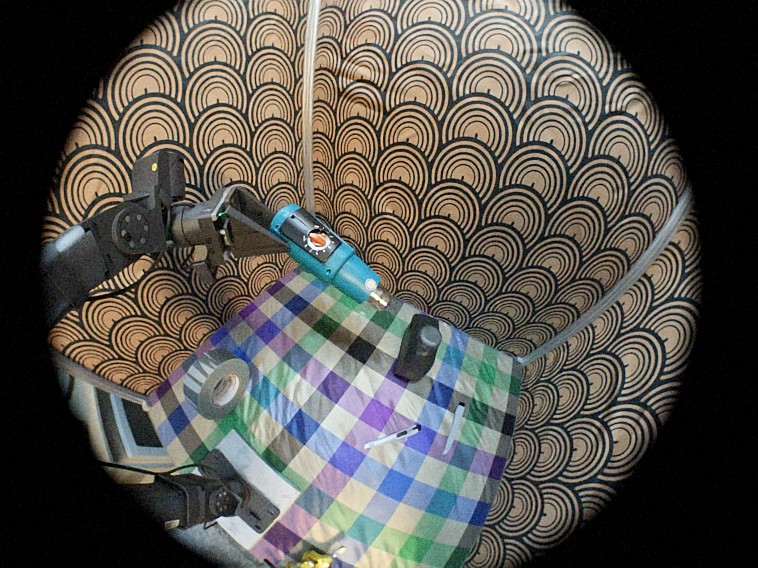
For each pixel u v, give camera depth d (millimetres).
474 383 394
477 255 361
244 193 212
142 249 99
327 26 187
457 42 142
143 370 207
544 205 229
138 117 87
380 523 158
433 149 288
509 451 253
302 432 285
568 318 288
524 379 382
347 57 231
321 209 539
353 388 373
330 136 374
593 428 111
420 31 151
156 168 106
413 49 180
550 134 161
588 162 143
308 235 236
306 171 460
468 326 487
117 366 144
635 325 119
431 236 400
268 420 288
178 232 149
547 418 224
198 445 195
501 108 183
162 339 255
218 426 244
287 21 151
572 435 141
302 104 329
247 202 223
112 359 135
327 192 487
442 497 197
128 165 110
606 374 144
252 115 255
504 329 418
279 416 300
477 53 142
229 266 387
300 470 226
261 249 216
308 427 296
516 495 141
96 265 51
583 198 176
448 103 222
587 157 140
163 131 135
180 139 168
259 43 156
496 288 374
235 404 284
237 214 171
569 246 230
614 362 138
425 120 261
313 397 345
